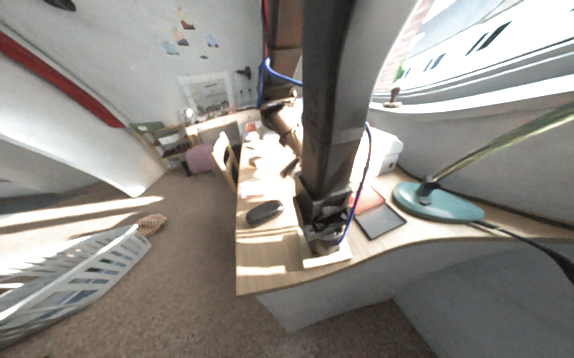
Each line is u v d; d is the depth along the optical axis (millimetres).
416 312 620
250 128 991
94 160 1653
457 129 359
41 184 2118
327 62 80
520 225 280
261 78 199
